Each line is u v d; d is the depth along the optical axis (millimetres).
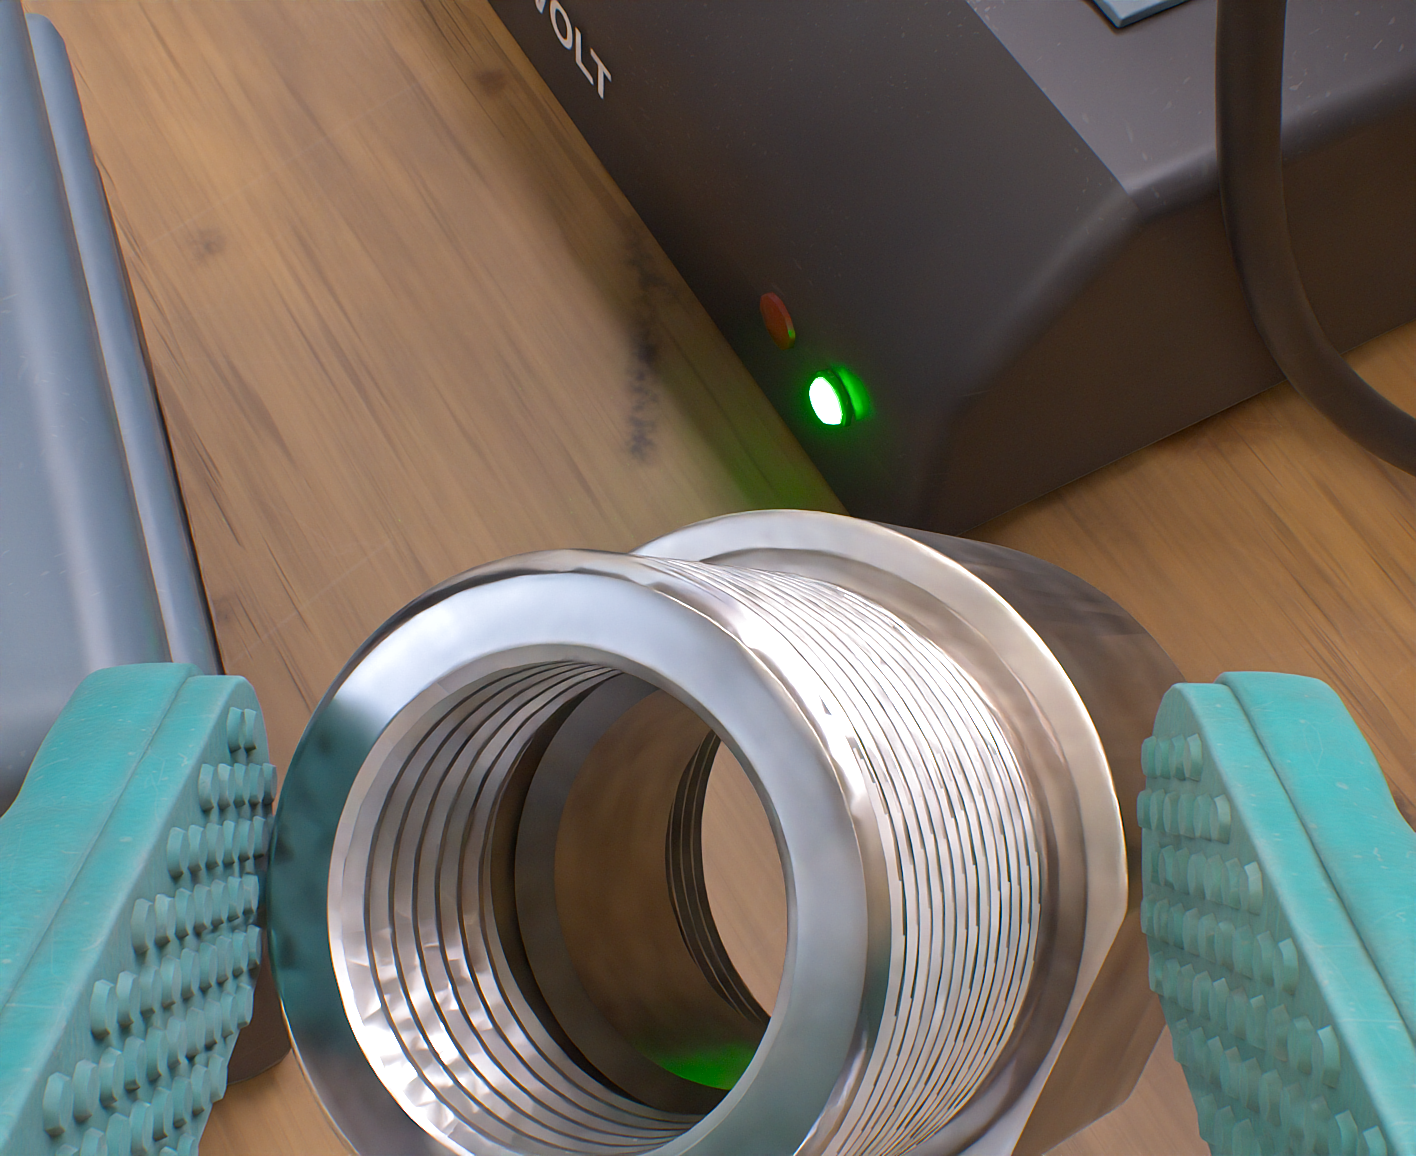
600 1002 175
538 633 145
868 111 286
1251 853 129
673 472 321
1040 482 309
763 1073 137
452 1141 147
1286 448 328
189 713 144
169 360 326
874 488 303
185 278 334
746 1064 178
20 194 230
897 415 286
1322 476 326
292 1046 153
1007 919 154
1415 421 302
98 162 345
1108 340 284
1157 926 153
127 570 209
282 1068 271
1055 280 269
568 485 318
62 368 219
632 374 329
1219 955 134
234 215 341
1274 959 121
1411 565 319
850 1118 136
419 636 149
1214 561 317
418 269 338
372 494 316
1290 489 324
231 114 352
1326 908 122
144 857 126
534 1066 163
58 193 237
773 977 281
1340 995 114
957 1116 168
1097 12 278
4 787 199
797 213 292
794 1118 136
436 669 148
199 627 235
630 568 143
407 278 337
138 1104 124
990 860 152
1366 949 118
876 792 136
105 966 118
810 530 175
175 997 131
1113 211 265
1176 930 147
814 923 136
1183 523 320
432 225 342
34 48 274
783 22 295
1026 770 167
